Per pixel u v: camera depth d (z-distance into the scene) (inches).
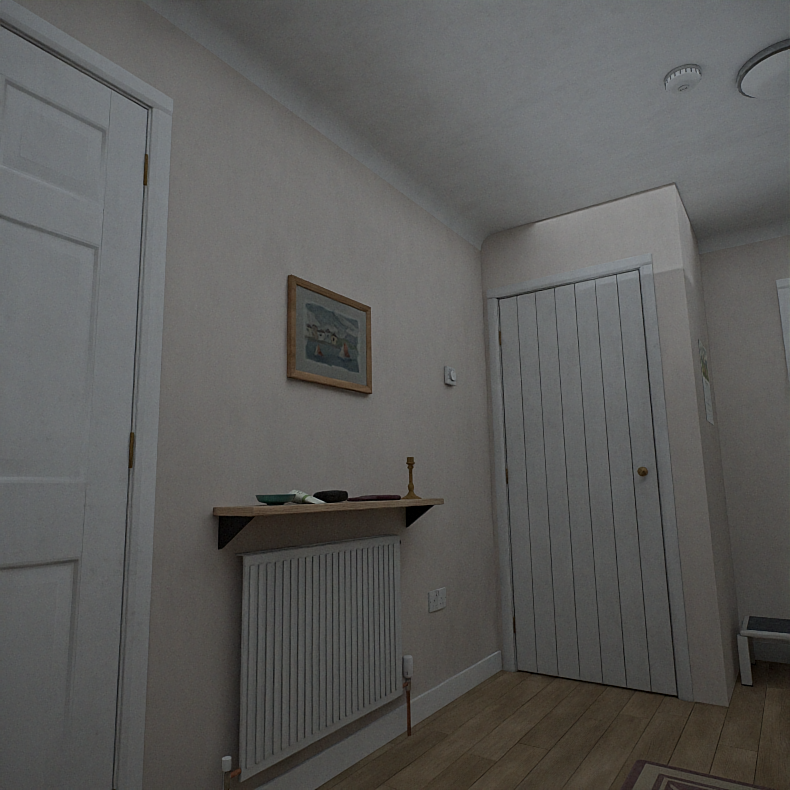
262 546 70.75
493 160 103.52
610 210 118.48
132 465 57.91
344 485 84.86
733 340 132.81
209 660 62.89
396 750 83.47
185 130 67.73
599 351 116.39
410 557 97.13
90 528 53.91
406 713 90.59
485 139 97.24
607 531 111.42
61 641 51.06
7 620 47.66
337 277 88.70
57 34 55.58
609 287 116.80
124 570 56.21
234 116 74.43
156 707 57.32
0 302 49.82
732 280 134.40
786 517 123.28
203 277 67.64
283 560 70.60
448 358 115.77
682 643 101.56
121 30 62.08
